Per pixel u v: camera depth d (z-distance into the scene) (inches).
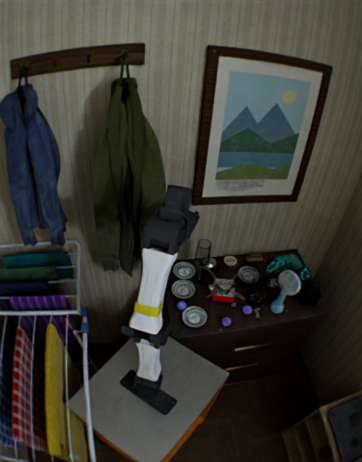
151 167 36.31
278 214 54.30
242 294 52.78
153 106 37.60
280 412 65.04
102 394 37.61
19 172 33.47
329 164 48.29
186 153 43.23
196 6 28.93
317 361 67.51
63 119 36.29
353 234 54.75
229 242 57.03
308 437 51.70
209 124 39.73
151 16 29.17
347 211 56.19
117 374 40.13
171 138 41.24
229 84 36.47
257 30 31.84
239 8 29.51
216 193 48.34
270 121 40.99
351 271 55.77
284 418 63.74
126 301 64.07
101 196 37.56
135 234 45.39
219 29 31.43
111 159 34.06
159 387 35.54
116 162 34.58
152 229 25.17
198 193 47.29
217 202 49.08
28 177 35.05
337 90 38.74
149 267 25.53
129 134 33.39
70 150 39.56
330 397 60.02
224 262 56.56
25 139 31.15
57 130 37.14
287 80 36.77
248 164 45.55
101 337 72.86
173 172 45.05
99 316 66.46
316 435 47.08
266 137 42.74
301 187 50.85
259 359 60.09
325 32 32.05
